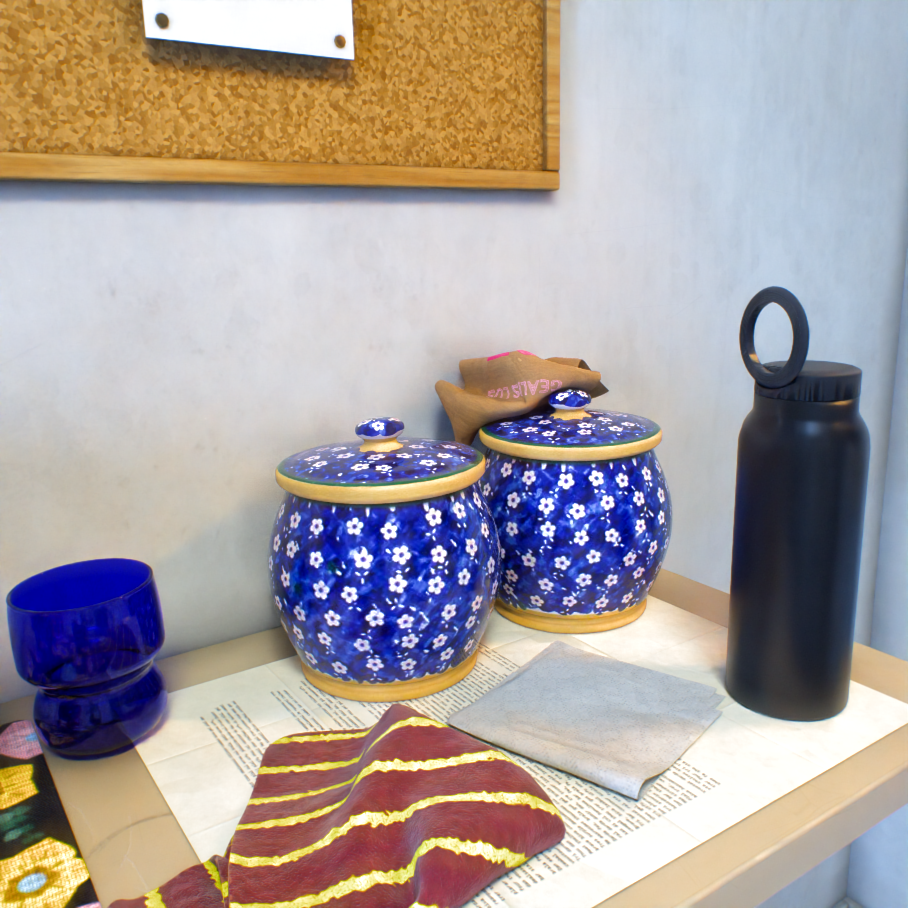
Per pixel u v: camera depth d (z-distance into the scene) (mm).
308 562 545
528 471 642
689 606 713
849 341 1080
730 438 983
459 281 740
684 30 833
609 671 600
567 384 679
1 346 553
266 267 642
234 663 633
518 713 547
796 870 443
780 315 994
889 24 1012
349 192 668
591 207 807
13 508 574
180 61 575
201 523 649
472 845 395
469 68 699
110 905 384
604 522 628
